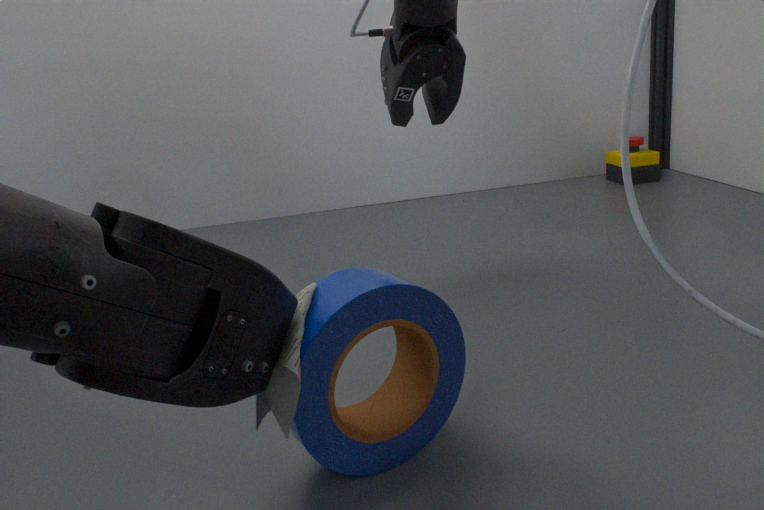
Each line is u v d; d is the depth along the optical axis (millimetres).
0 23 1006
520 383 529
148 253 293
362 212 1143
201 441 490
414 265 839
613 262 782
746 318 604
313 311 402
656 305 651
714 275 713
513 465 428
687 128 1181
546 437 455
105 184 1098
